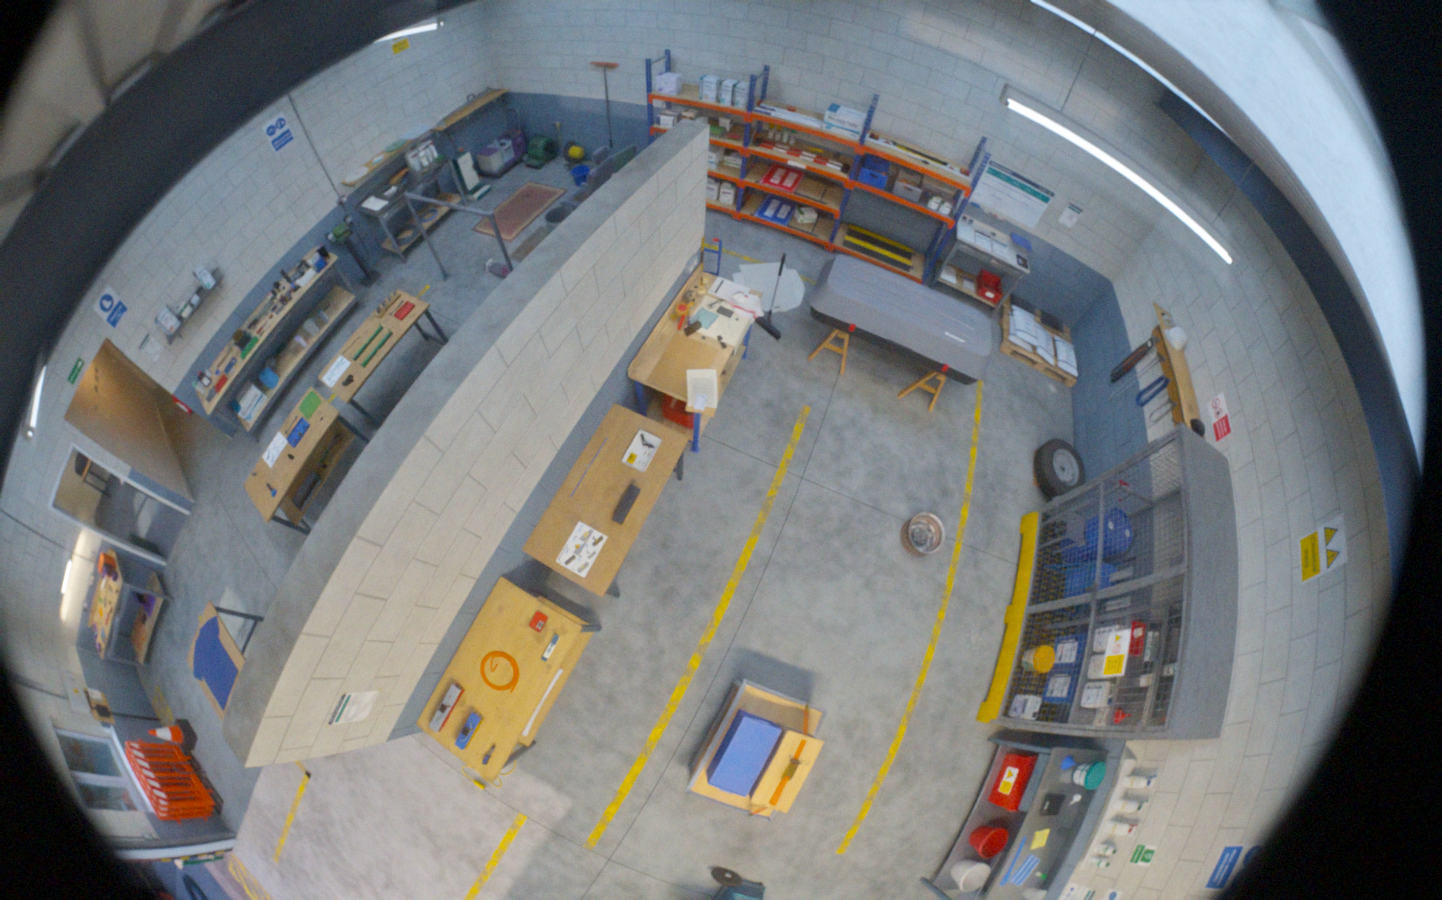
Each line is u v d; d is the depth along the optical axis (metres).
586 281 2.052
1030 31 2.286
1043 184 3.414
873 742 2.416
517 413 1.934
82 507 2.175
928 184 4.244
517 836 1.953
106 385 2.292
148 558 2.263
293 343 4.037
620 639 2.900
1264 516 0.953
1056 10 1.587
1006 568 3.087
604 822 2.098
